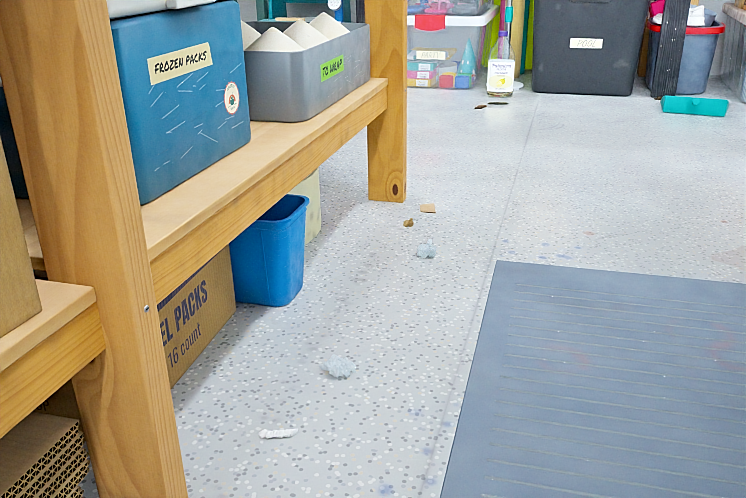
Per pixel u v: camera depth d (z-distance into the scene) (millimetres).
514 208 1626
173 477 731
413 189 1758
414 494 793
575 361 1027
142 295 642
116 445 711
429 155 2032
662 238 1454
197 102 903
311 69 1175
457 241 1453
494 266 1340
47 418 688
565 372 1002
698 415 908
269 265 1159
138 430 693
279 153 1013
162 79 820
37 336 564
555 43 2713
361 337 1108
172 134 853
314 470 831
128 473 723
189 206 815
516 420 904
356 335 1113
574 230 1499
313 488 804
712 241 1436
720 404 929
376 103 1490
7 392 543
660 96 2682
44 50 545
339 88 1326
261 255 1154
